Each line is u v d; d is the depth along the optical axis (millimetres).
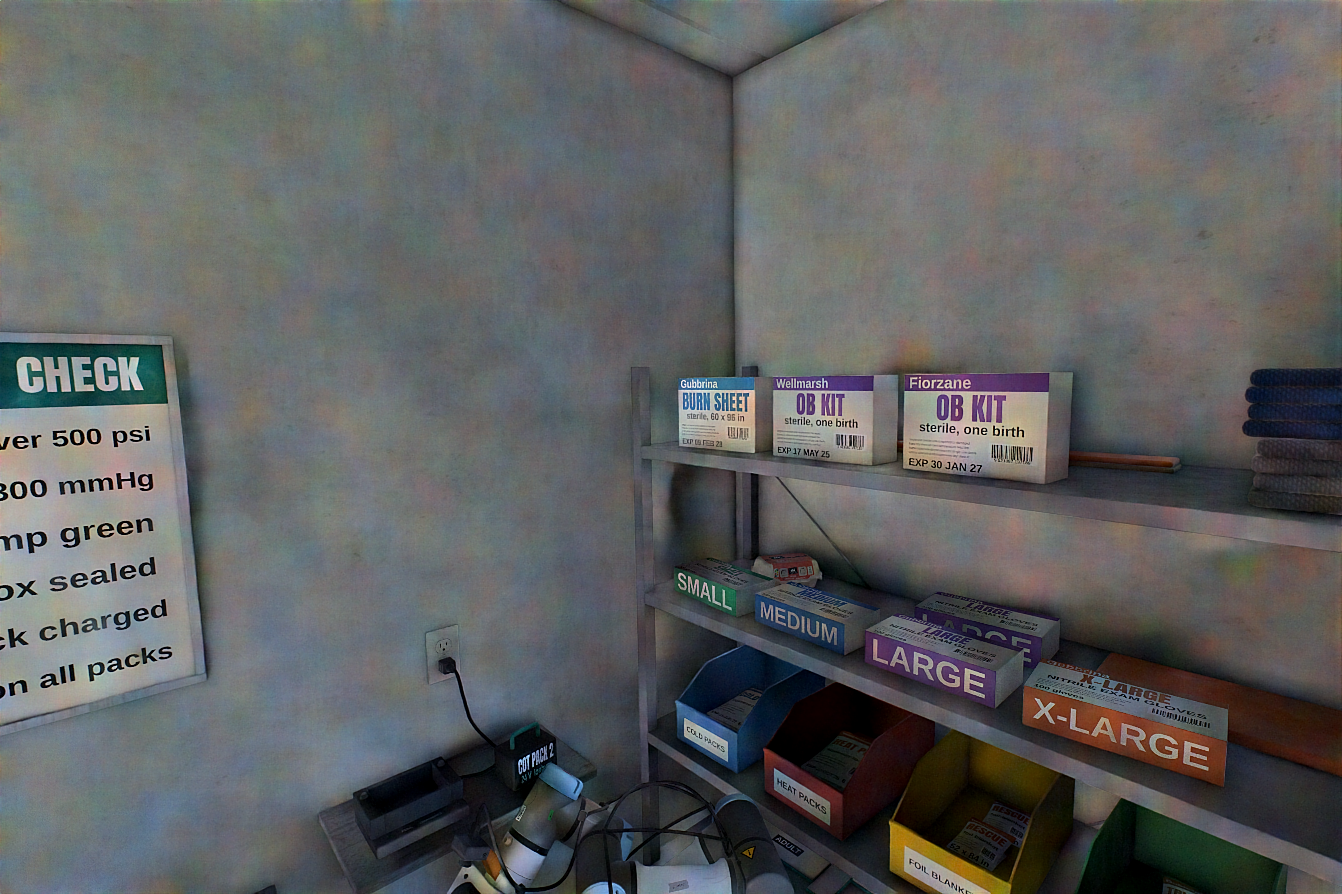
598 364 1606
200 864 1118
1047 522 1320
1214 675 1136
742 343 1909
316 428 1192
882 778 1354
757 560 1667
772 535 1884
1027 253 1306
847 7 1510
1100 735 929
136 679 1036
